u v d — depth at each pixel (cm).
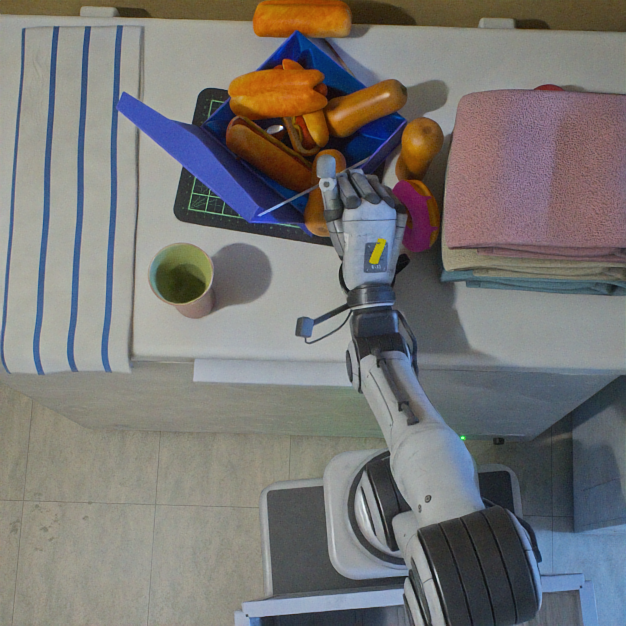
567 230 120.0
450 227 123.3
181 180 141.7
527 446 220.6
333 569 197.2
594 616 147.0
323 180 120.3
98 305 138.2
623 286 134.2
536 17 157.6
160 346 137.5
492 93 124.2
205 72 145.3
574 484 214.9
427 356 137.5
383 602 147.3
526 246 122.2
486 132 123.1
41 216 140.7
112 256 139.5
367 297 123.0
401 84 134.4
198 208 140.9
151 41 146.2
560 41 146.4
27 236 140.1
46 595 214.0
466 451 97.6
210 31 146.5
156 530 216.8
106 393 171.6
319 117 135.5
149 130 115.9
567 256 123.1
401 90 133.5
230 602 213.9
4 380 162.2
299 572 197.1
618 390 180.7
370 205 120.5
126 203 141.0
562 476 219.4
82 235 140.2
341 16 140.2
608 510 185.7
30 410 221.7
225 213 140.8
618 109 122.2
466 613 84.2
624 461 175.3
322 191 121.2
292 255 140.0
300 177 135.0
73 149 142.6
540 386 153.8
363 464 151.3
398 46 146.2
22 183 141.6
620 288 137.9
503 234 120.0
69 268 139.2
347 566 153.2
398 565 148.3
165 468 219.4
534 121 123.1
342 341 137.6
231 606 213.8
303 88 130.7
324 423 198.7
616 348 137.6
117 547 216.1
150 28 146.6
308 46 140.2
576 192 121.2
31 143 142.8
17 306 138.2
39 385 165.8
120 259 139.4
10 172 142.2
